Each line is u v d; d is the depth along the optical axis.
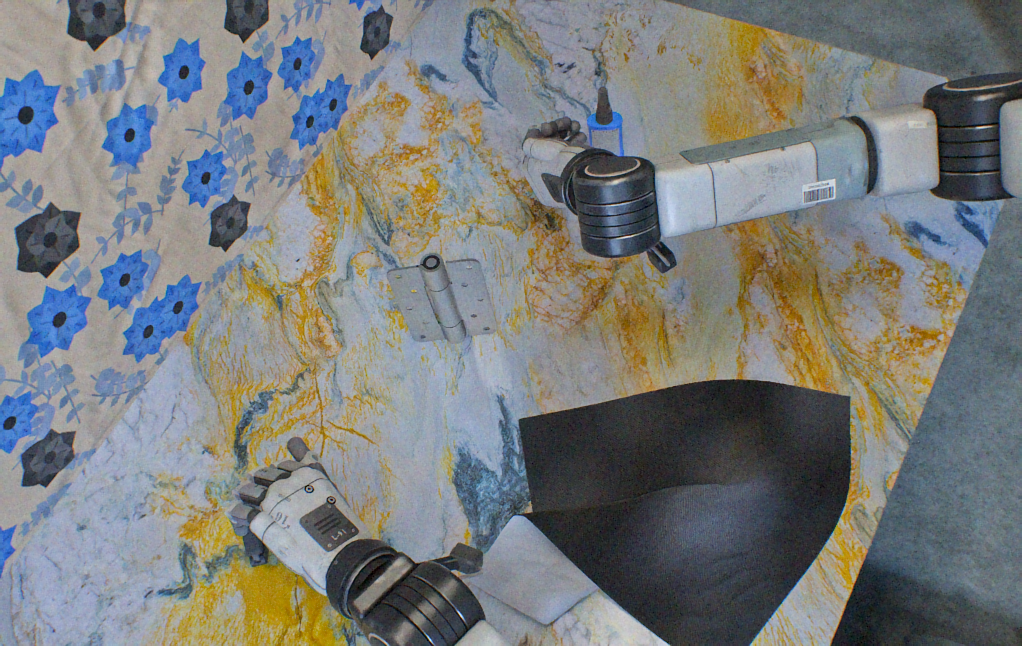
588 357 1.046
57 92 0.854
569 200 0.930
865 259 1.059
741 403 0.996
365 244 1.155
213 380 1.093
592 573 0.919
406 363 1.071
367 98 1.266
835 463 0.954
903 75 1.170
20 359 0.928
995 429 1.717
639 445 0.989
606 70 1.235
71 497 1.047
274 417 1.061
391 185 1.192
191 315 1.127
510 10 1.308
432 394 1.049
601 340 1.054
